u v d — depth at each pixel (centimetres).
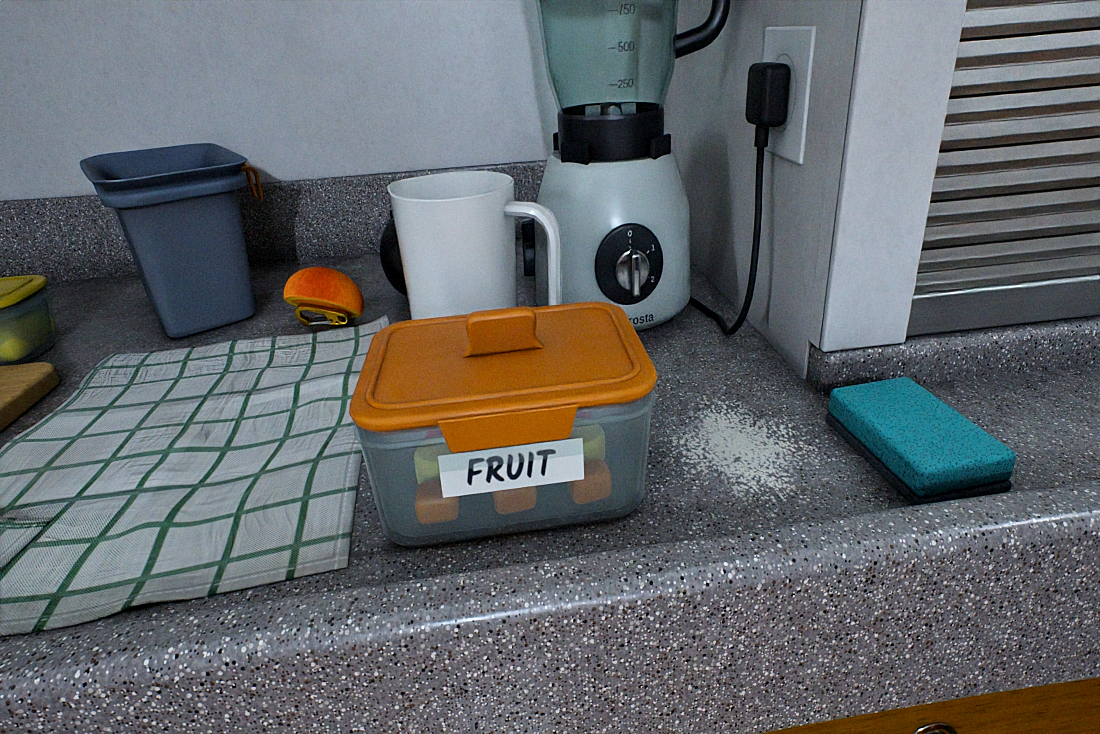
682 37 55.4
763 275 55.6
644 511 37.1
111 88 74.2
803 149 46.6
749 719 32.0
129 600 32.6
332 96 77.7
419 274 47.1
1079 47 41.5
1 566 35.3
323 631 26.8
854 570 29.2
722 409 46.2
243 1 72.8
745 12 54.9
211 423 48.0
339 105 78.1
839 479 38.7
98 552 36.2
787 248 50.6
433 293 47.2
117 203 55.0
